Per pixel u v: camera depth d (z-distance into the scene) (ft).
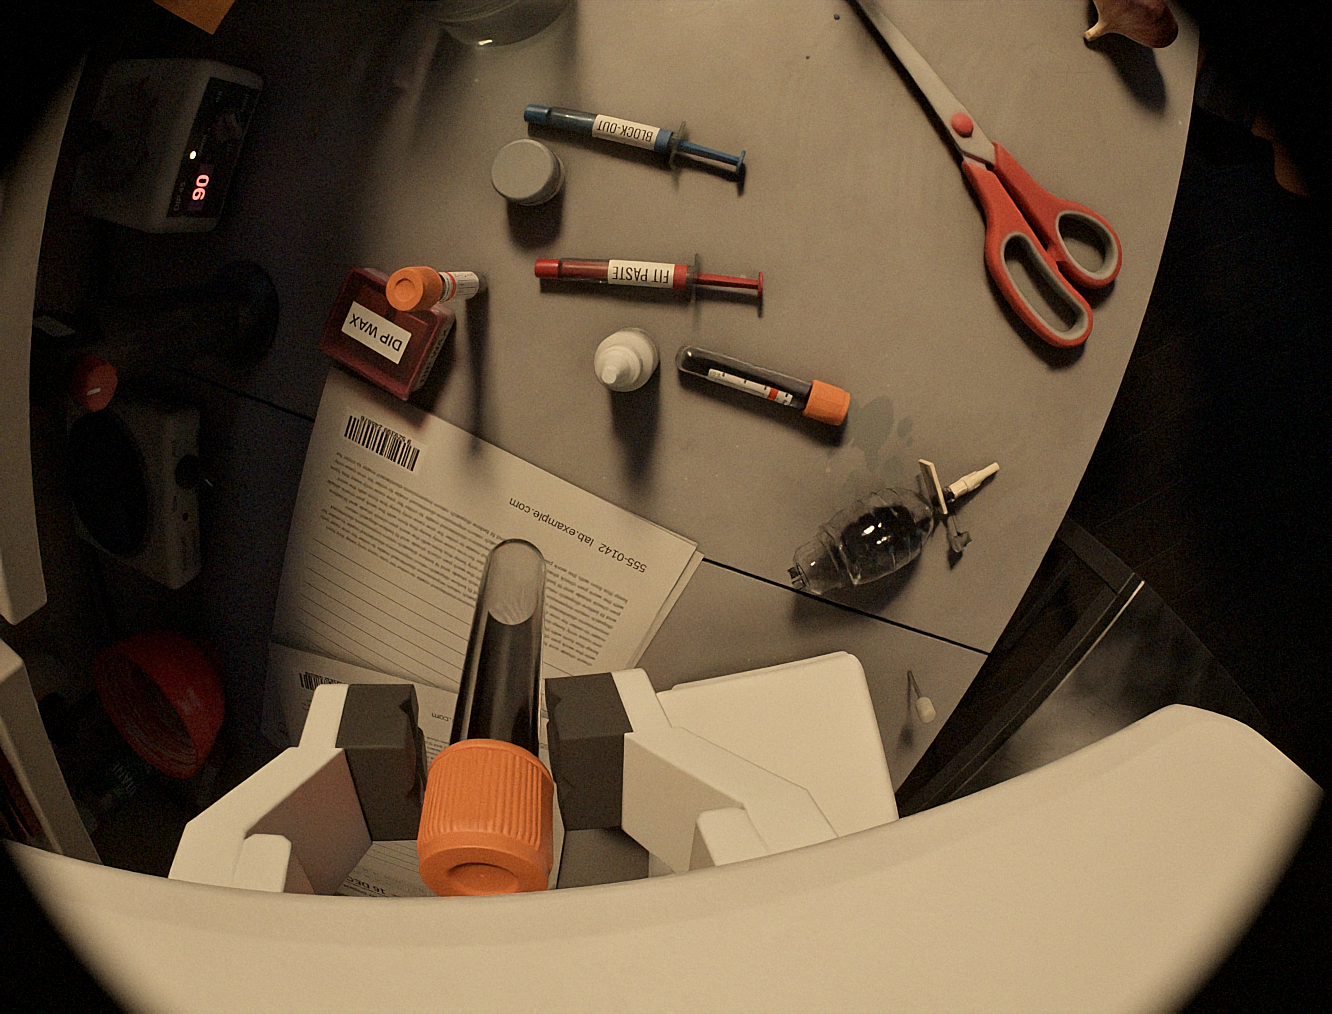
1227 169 2.659
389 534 1.109
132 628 1.307
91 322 0.609
